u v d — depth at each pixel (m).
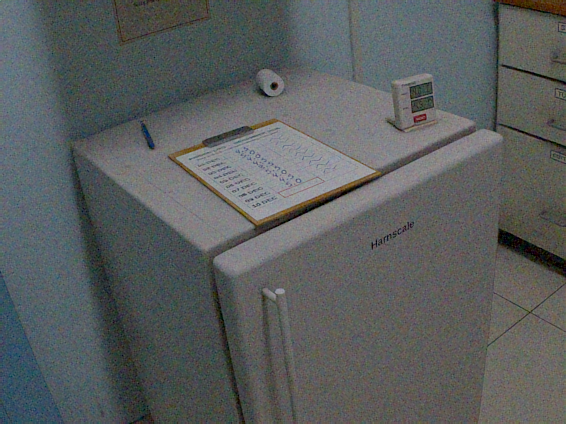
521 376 1.704
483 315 1.230
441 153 1.023
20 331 1.154
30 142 1.192
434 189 0.992
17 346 1.160
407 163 1.032
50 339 1.365
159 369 1.304
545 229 2.005
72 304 1.371
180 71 1.336
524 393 1.649
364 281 0.966
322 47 1.537
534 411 1.589
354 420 1.088
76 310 1.382
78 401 1.465
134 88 1.287
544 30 1.730
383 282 0.995
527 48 1.804
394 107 1.093
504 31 1.848
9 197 1.203
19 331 1.152
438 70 1.814
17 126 1.165
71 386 1.439
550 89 1.793
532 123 1.896
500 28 1.856
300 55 1.507
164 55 1.301
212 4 1.323
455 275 1.114
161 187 1.013
